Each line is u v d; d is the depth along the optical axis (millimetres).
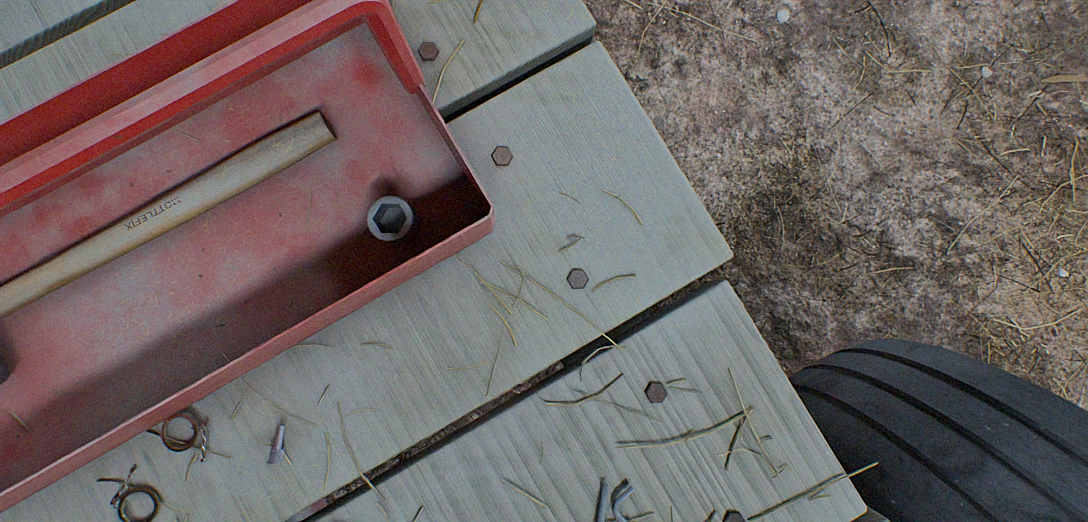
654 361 427
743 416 424
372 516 415
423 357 426
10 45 445
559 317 429
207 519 413
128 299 423
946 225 1251
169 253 427
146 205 430
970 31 1292
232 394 422
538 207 437
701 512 417
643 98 1270
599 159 441
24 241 427
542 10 451
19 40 446
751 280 1235
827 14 1293
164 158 434
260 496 415
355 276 427
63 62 444
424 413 422
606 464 420
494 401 1207
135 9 448
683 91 1273
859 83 1279
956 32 1292
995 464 577
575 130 443
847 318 1230
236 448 418
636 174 440
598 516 410
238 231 429
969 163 1264
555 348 427
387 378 424
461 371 425
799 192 1254
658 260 434
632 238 435
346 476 417
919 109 1274
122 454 417
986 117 1274
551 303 430
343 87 440
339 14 247
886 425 668
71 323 421
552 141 442
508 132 442
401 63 315
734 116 1269
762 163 1259
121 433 355
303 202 431
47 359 419
